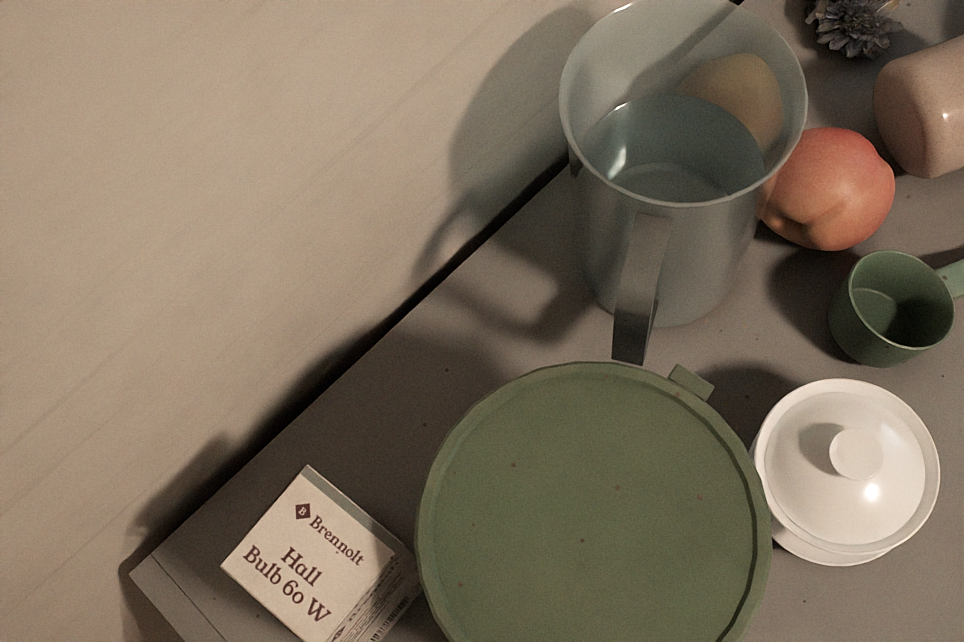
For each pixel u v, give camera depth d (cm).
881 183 69.7
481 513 56.1
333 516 59.7
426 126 63.3
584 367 58.1
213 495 72.8
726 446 56.2
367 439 73.3
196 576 71.1
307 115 53.8
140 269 52.4
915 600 67.2
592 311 75.1
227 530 71.9
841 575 68.0
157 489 69.7
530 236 77.4
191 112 47.3
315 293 67.3
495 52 63.3
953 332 72.7
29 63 39.1
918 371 72.0
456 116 65.1
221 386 66.6
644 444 56.7
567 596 54.4
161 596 70.8
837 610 67.3
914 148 72.7
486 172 73.5
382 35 53.8
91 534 67.3
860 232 70.2
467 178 72.0
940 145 70.5
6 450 54.5
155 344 57.9
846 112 78.7
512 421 57.6
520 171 77.6
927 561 67.9
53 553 65.4
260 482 72.9
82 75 41.3
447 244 76.9
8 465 55.5
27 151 41.9
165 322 57.1
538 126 74.6
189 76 45.7
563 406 57.7
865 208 69.3
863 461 61.4
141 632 84.6
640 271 57.2
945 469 69.7
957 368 71.8
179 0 42.3
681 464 56.2
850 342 69.7
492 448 57.2
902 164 75.1
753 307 74.3
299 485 60.4
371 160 61.3
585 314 75.1
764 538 54.4
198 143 49.1
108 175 46.2
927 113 70.1
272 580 58.8
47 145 42.4
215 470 74.2
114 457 62.9
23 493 58.3
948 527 68.5
